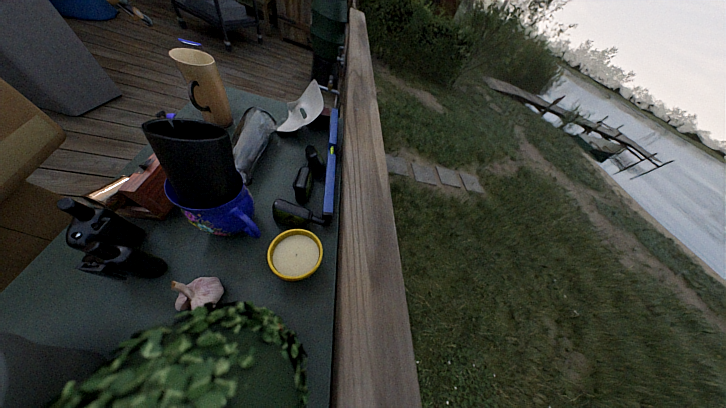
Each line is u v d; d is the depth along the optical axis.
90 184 0.945
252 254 0.342
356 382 0.169
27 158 0.277
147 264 0.255
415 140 3.162
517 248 2.554
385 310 0.211
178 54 0.377
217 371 0.099
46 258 0.258
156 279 0.282
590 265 2.899
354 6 1.359
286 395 0.109
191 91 0.370
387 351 0.190
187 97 1.468
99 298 0.253
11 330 0.218
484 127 4.769
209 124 0.248
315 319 0.318
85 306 0.245
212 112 0.445
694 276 4.013
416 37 4.431
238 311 0.142
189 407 0.089
